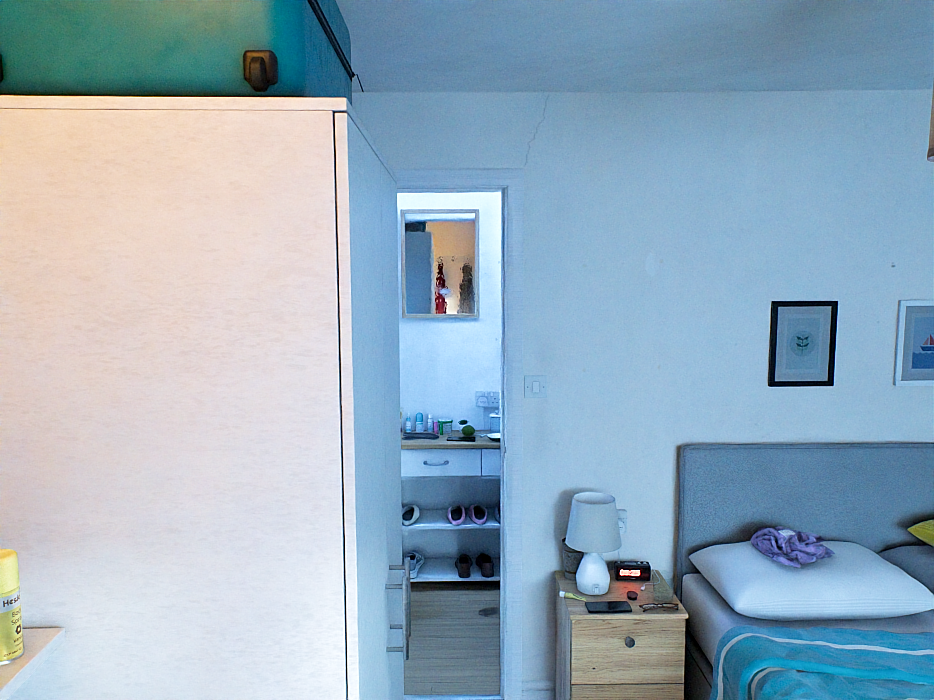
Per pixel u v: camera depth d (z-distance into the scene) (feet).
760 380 9.754
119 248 3.280
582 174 9.411
